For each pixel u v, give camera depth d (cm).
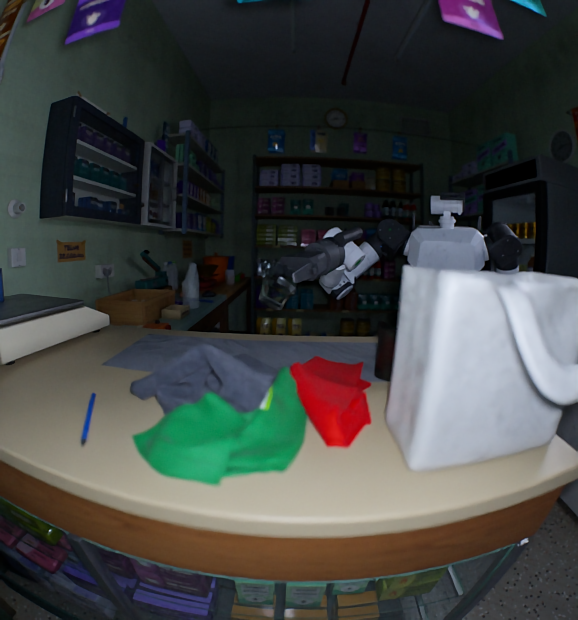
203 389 42.9
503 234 79.6
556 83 119.7
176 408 35.2
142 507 22.2
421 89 252.8
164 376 40.4
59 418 32.6
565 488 74.8
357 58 216.4
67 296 113.0
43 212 91.8
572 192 111.0
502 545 22.7
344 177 285.0
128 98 143.5
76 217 100.4
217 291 221.0
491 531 22.2
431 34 162.5
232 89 284.9
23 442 25.6
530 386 24.2
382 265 300.2
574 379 16.4
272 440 31.0
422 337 27.7
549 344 23.8
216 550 24.0
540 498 21.4
